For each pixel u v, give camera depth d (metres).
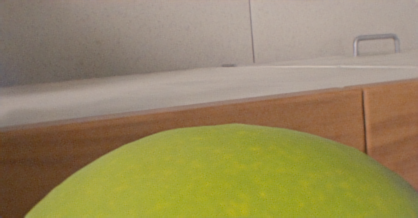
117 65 1.175
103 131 0.271
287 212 0.067
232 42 1.267
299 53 1.331
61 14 1.127
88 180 0.079
